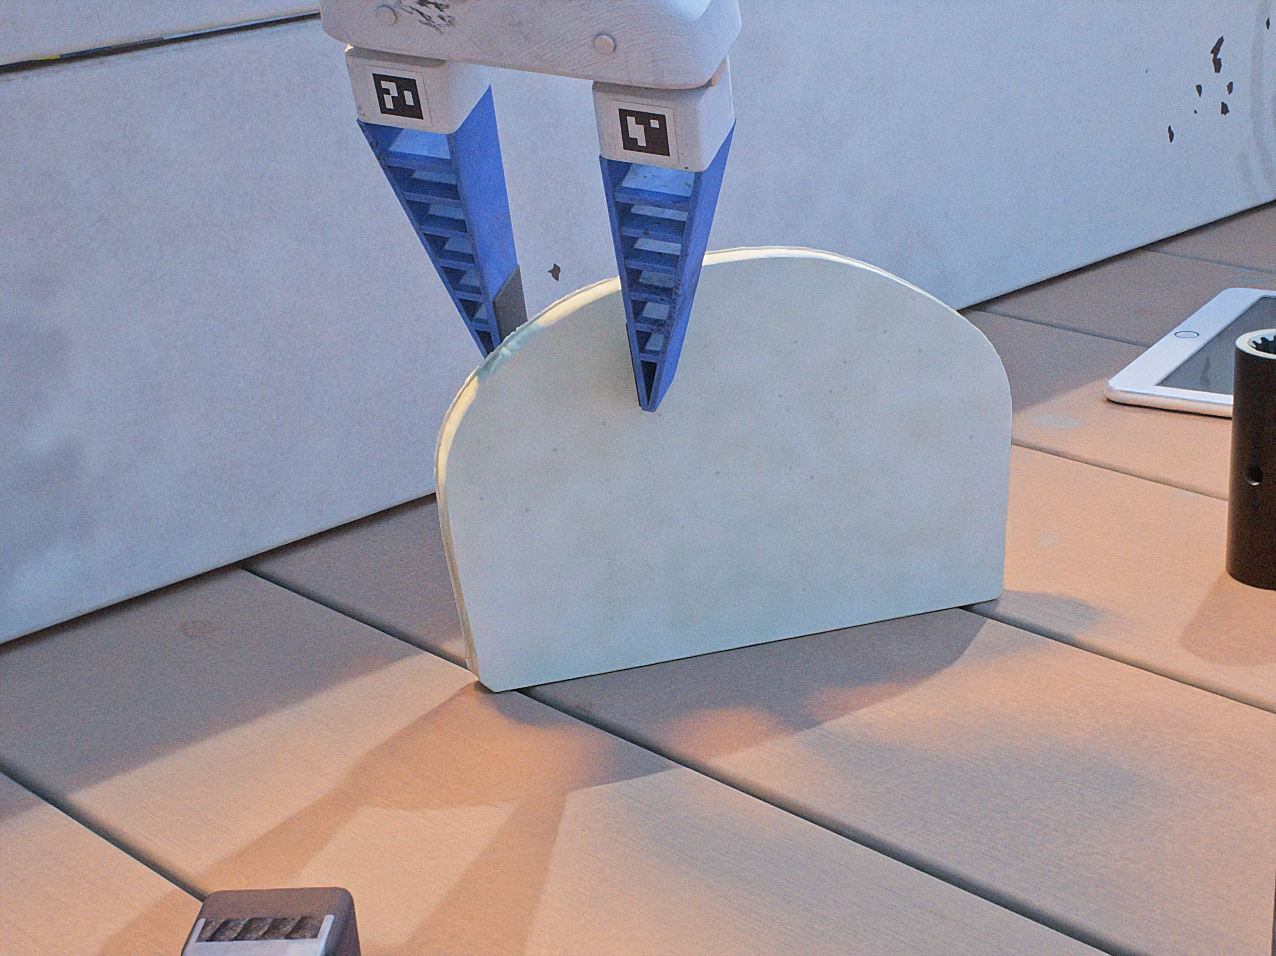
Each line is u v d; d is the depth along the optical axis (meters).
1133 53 1.115
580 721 0.689
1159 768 0.642
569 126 0.873
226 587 0.802
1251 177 1.214
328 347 0.817
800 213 0.974
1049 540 0.806
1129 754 0.651
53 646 0.761
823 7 0.955
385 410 0.842
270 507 0.815
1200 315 1.030
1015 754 0.655
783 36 0.943
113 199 0.743
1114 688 0.692
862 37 0.976
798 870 0.599
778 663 0.721
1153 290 1.099
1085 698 0.686
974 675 0.705
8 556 0.746
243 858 0.619
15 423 0.737
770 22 0.936
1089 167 1.111
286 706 0.708
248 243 0.784
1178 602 0.750
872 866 0.599
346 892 0.524
